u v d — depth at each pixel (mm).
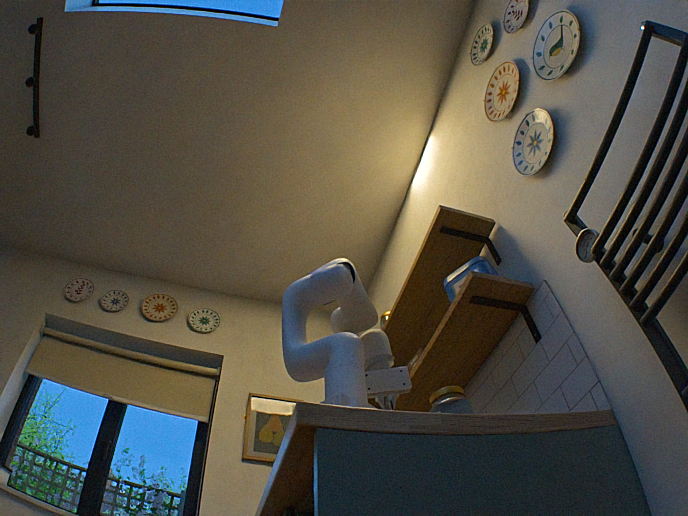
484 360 1169
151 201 2252
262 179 2200
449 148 1758
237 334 2427
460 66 1728
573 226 782
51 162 2046
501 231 1242
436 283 1411
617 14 695
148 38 1688
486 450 525
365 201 2295
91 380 1939
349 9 1664
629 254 588
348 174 2194
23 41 1564
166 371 2165
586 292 809
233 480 1681
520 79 1201
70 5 1546
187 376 2183
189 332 2334
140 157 2082
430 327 1544
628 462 527
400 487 456
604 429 590
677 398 479
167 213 2305
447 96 1853
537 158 1069
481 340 1111
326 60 1820
